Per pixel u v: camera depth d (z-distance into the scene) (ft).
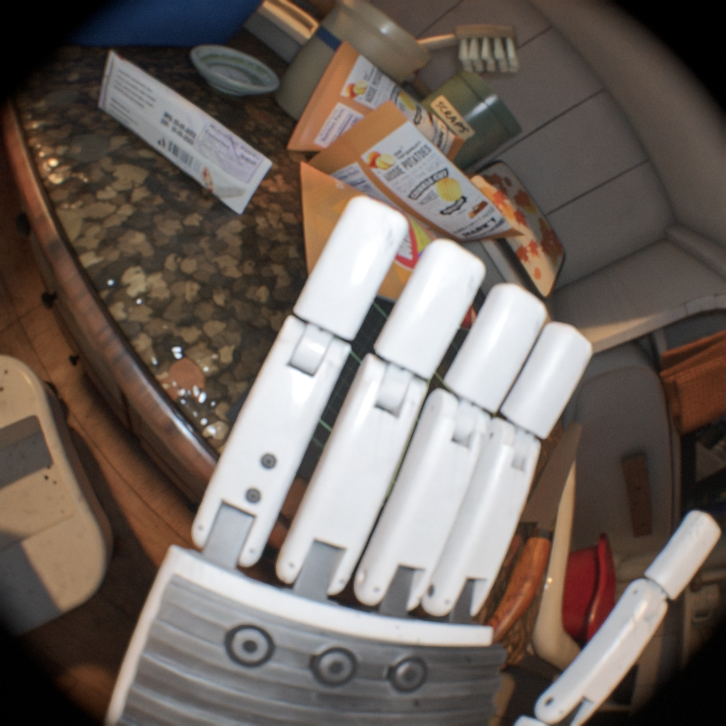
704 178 0.570
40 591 0.784
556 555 1.070
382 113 0.466
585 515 2.291
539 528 0.764
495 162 1.173
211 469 0.427
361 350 0.632
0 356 1.040
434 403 0.241
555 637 0.853
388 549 0.194
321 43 0.577
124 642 1.546
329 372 0.206
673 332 1.459
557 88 1.051
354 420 0.204
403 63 0.628
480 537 0.208
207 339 0.434
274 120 0.733
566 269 1.692
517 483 0.225
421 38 1.190
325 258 0.196
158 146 0.425
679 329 1.419
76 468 1.367
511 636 0.679
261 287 0.530
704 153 0.477
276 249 0.582
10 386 1.054
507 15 0.868
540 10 0.728
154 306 0.388
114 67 0.277
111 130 0.376
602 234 1.430
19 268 1.869
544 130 1.260
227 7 0.479
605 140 1.091
